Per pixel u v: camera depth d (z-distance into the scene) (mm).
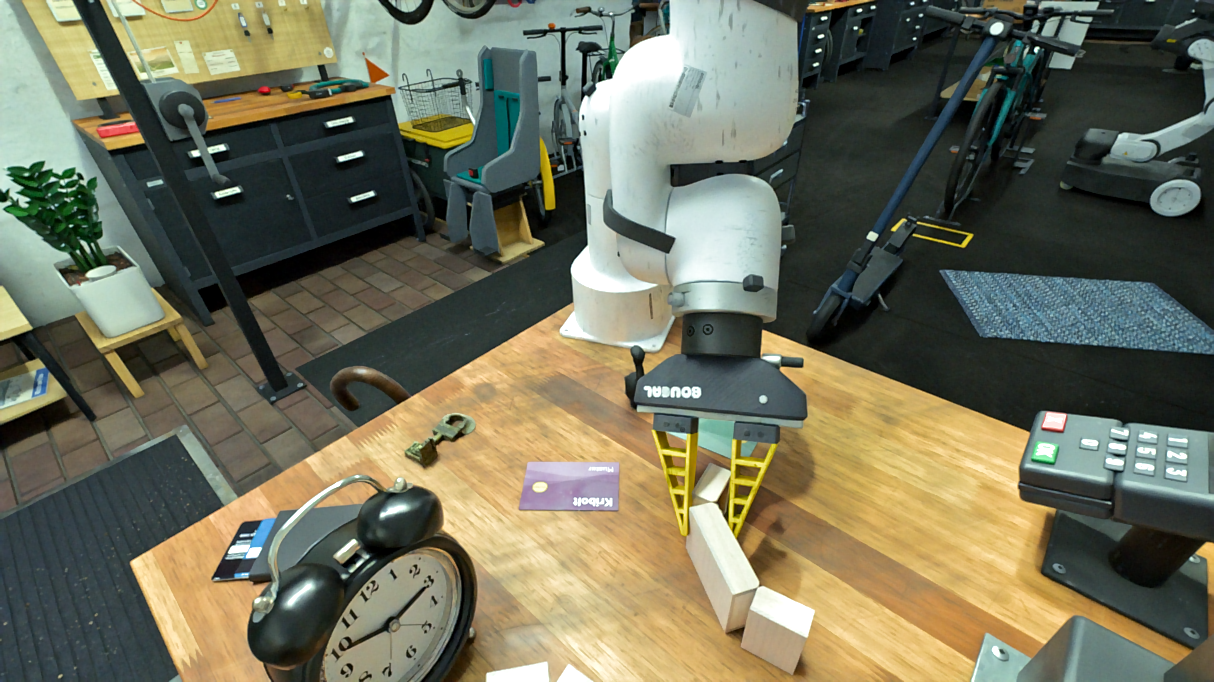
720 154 361
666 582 403
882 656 356
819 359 616
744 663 355
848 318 2386
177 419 1990
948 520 438
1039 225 3100
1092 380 1997
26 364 2079
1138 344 2156
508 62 2674
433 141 2938
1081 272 2646
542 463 501
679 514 402
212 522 461
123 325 1999
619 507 459
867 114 5299
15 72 2190
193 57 2431
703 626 376
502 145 2907
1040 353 2137
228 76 2551
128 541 1562
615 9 4478
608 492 471
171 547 442
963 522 436
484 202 2679
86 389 2154
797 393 371
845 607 383
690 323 394
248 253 2526
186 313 2626
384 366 2203
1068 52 1568
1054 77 6434
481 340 2332
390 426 550
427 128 3129
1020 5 4360
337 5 2929
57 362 2313
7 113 2229
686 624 377
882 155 4239
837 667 351
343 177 2723
